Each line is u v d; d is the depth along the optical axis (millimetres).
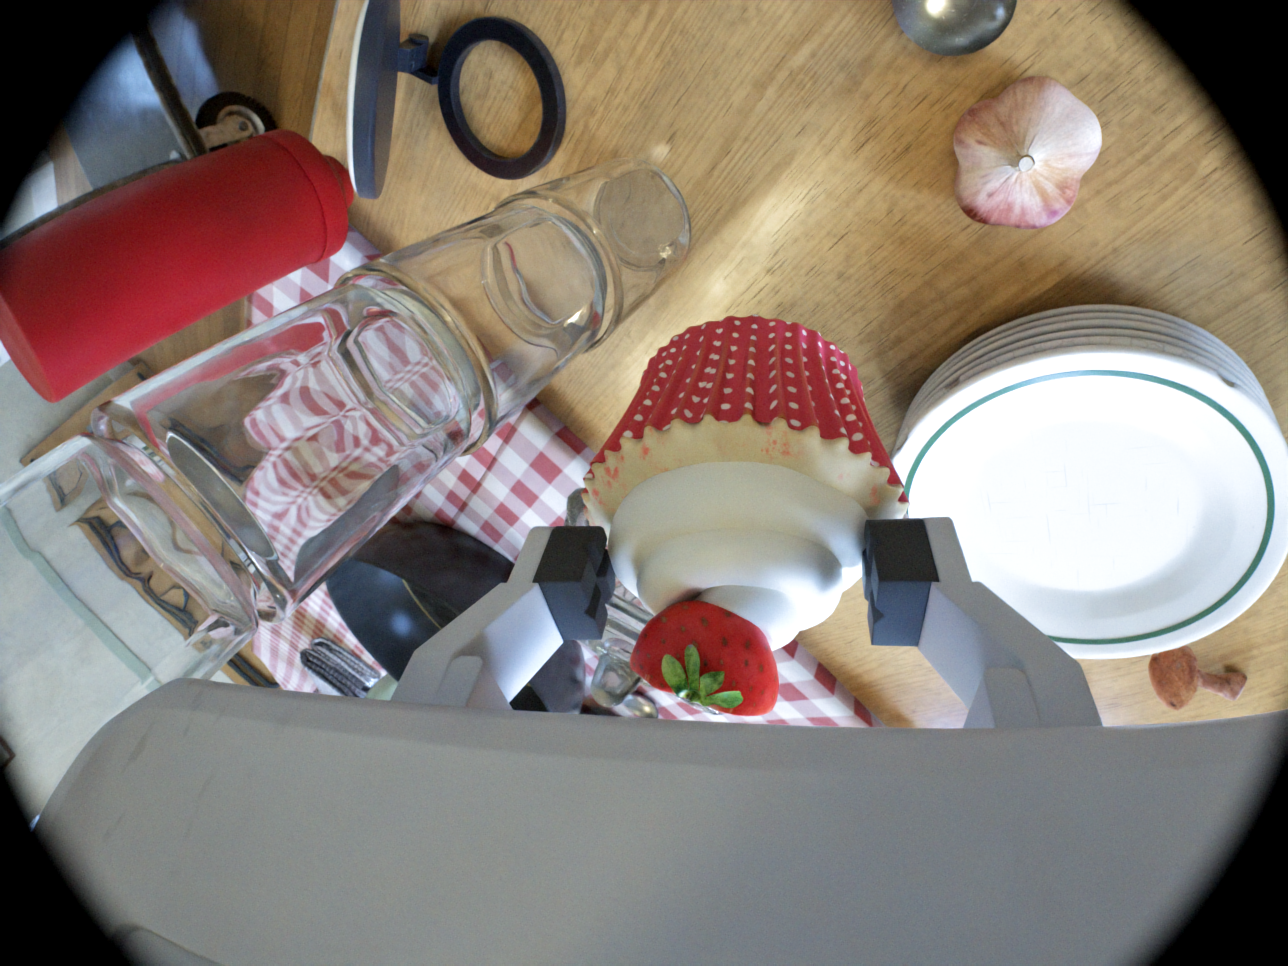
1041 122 188
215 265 282
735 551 106
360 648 1102
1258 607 275
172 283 265
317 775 76
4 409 2432
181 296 273
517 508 541
